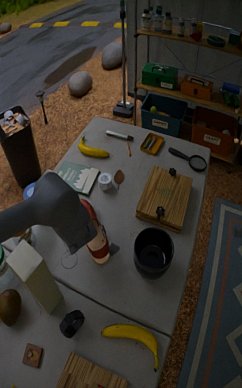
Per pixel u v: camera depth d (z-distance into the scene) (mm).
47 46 4432
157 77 1794
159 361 533
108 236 773
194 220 796
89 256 731
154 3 1754
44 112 2436
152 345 539
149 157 1000
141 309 623
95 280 682
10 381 502
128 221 806
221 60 1812
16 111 1855
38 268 492
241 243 1528
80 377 506
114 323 603
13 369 521
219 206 1741
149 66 1866
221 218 1671
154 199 808
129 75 2340
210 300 1309
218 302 1295
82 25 5378
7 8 7324
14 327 592
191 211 820
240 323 1198
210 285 1368
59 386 491
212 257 1485
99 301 646
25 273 474
